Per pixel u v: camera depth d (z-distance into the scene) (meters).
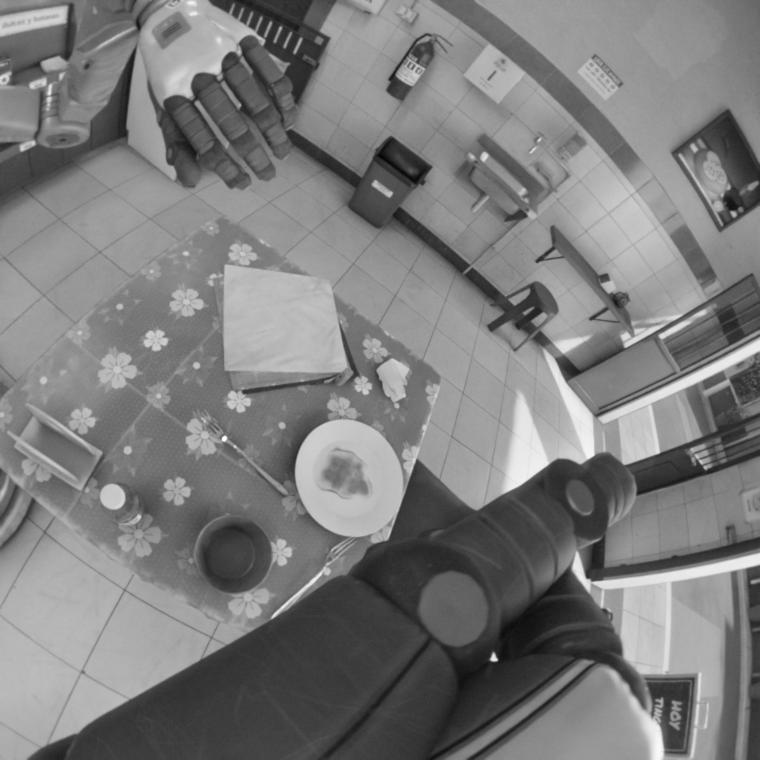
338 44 1.686
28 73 0.655
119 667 0.705
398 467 0.686
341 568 0.556
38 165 1.062
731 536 1.344
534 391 2.559
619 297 2.230
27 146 0.851
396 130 2.052
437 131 1.979
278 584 0.490
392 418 0.756
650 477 1.926
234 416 0.572
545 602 0.069
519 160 1.945
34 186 1.091
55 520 0.791
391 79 1.725
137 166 1.481
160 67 0.206
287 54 1.742
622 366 2.571
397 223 2.536
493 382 2.305
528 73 1.528
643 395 2.637
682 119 1.340
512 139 1.862
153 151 1.475
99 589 0.786
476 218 2.351
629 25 1.097
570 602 0.067
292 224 1.925
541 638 0.059
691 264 1.925
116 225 1.300
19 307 0.931
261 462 0.565
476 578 0.054
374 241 2.272
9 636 0.542
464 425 1.973
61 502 0.363
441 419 1.895
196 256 0.654
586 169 1.820
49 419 0.329
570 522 0.071
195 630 0.894
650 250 2.004
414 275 2.341
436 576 0.051
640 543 1.891
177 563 0.425
